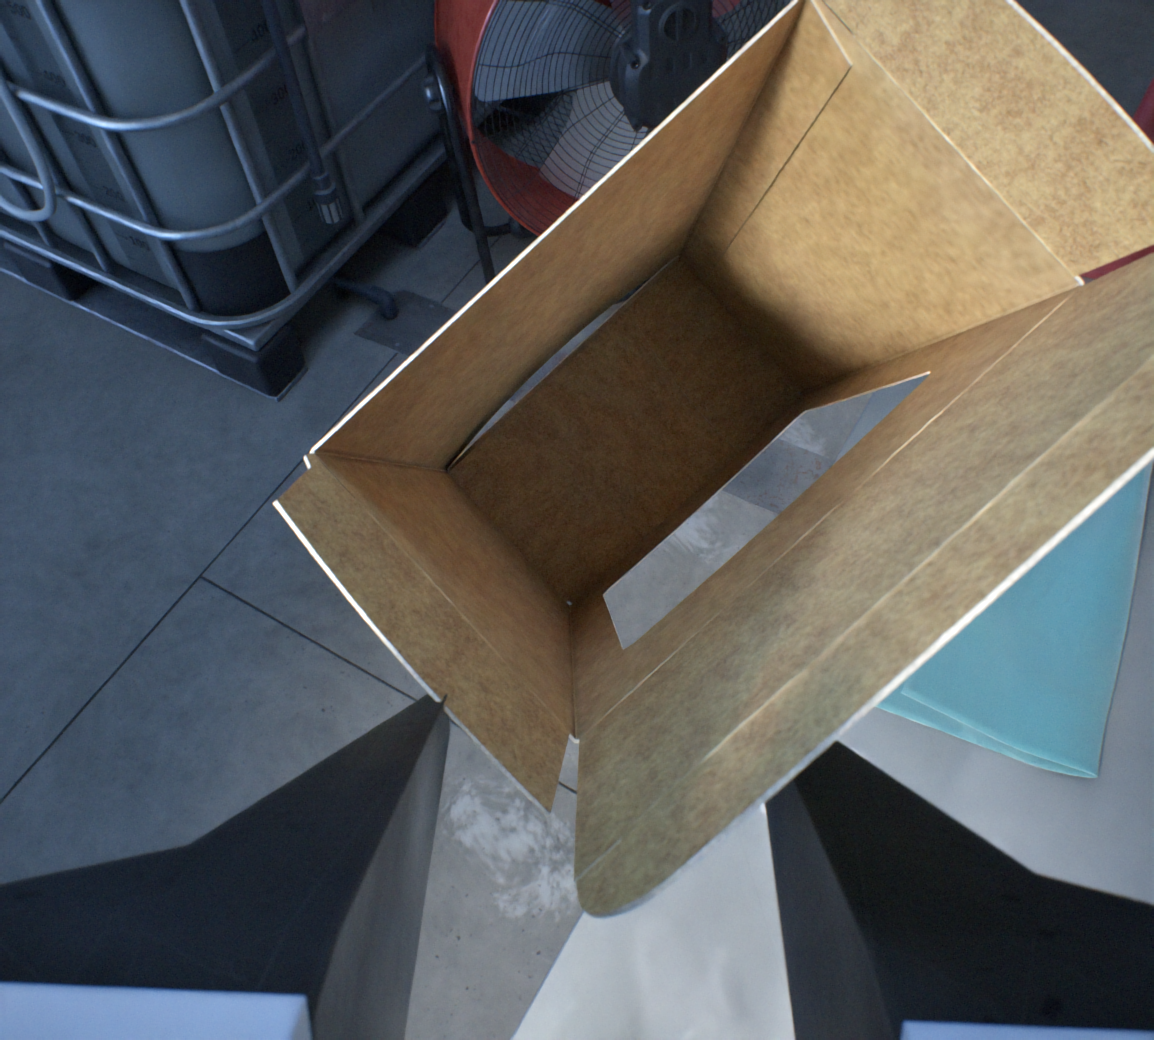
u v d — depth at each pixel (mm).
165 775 1459
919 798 100
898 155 174
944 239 183
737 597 158
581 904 92
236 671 1543
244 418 1823
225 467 1765
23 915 80
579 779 135
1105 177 134
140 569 1661
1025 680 509
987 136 148
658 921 462
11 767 1486
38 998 70
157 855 89
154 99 1427
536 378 1815
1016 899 82
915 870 87
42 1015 69
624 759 125
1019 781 484
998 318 186
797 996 102
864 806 99
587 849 104
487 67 1573
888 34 149
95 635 1598
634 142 1746
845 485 168
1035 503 90
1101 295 139
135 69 1388
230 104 1474
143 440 1814
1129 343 108
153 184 1550
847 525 142
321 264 1790
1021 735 492
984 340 179
